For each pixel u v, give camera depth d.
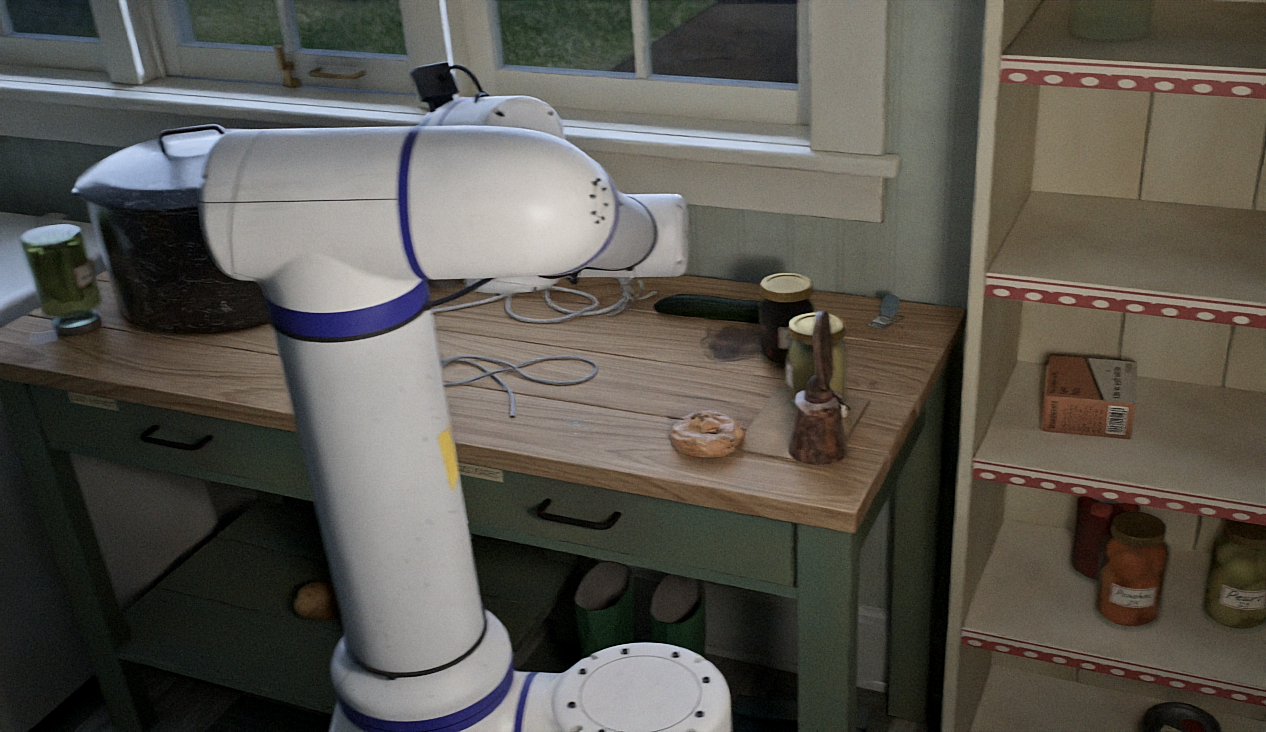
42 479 2.337
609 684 1.301
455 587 1.198
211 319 2.185
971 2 1.949
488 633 1.276
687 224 1.607
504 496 1.946
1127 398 1.919
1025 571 2.180
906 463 2.270
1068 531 2.268
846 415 1.769
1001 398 2.056
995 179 1.729
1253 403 2.006
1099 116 1.927
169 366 2.118
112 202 2.103
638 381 2.001
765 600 2.630
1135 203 1.950
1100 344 2.094
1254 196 1.902
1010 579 2.164
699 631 2.362
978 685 2.362
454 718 1.231
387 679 1.224
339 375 1.055
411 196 0.975
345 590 1.187
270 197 0.986
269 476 2.114
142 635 2.548
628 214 1.291
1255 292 1.683
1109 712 2.352
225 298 2.172
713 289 2.264
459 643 1.226
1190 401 2.020
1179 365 2.063
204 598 2.640
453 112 1.601
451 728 1.235
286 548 2.771
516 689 1.303
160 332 2.226
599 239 1.069
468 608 1.224
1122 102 1.905
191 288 2.156
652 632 2.356
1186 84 1.566
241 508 3.077
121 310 2.252
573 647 2.780
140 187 2.113
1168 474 1.855
